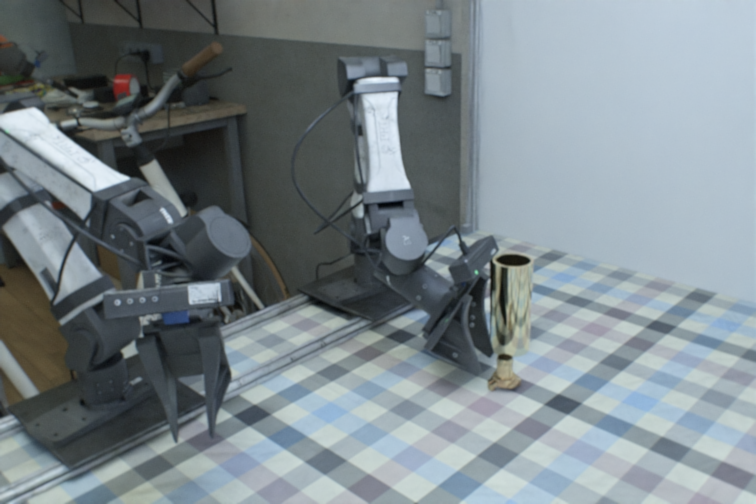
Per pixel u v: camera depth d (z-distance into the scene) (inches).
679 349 45.22
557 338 46.99
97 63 142.31
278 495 33.95
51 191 34.46
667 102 51.00
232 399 41.58
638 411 39.26
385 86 42.91
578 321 49.08
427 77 79.84
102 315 36.84
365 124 43.17
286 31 97.73
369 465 35.76
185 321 30.44
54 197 153.68
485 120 62.20
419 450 36.73
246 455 36.79
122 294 28.79
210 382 31.01
